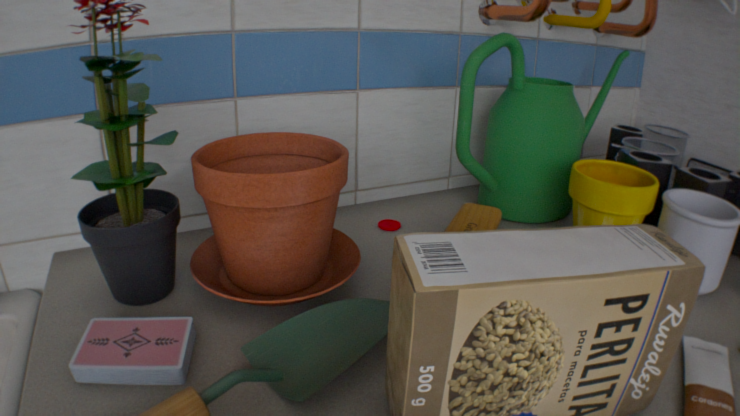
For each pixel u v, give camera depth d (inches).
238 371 11.24
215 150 17.30
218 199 14.37
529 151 21.88
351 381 12.84
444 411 9.78
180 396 10.13
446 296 8.63
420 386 9.39
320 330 14.27
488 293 8.67
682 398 11.45
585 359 9.73
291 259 15.71
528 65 27.13
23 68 15.70
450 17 23.64
